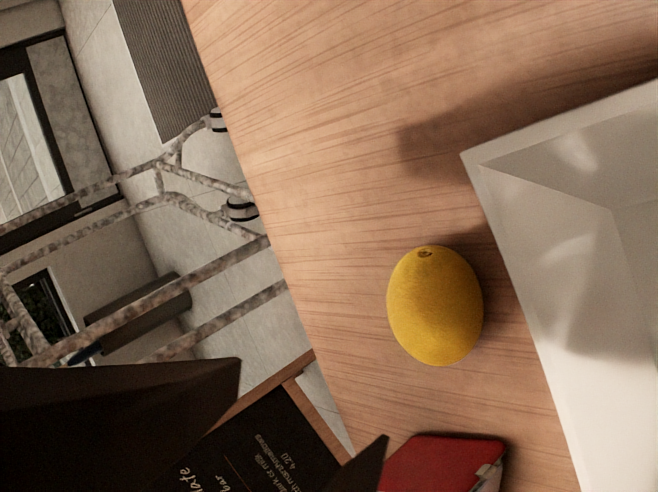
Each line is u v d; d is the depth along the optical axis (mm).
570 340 125
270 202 224
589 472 132
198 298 2537
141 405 86
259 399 1596
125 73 2154
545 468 169
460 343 148
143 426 88
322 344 241
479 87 131
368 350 217
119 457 86
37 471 73
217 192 1966
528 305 126
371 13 145
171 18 1713
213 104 1741
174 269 2617
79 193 1471
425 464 186
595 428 128
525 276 124
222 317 1049
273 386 1611
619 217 113
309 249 217
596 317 121
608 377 124
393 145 162
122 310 892
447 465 178
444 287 141
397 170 165
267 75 190
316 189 198
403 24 139
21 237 2418
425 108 147
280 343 2102
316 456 1573
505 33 119
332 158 184
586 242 118
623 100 88
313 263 220
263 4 175
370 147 169
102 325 865
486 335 166
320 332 238
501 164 117
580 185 112
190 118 1891
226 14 192
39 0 2395
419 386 202
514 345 159
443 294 141
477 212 149
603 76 105
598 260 118
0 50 2312
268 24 178
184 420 96
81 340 840
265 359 2269
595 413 127
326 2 155
